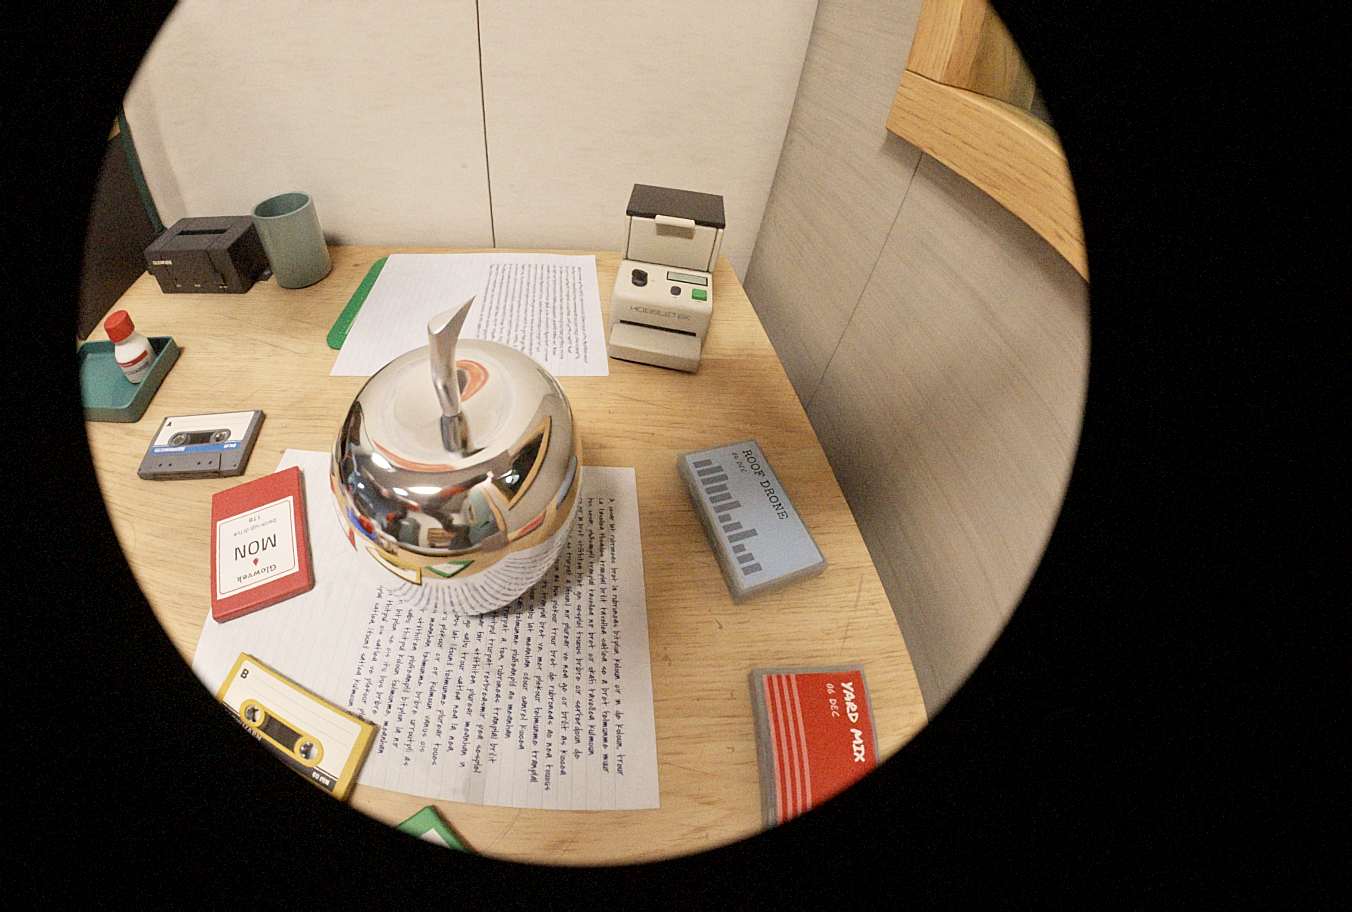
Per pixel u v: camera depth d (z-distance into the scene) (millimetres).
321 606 266
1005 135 225
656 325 456
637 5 452
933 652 273
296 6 431
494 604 231
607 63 487
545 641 263
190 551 280
